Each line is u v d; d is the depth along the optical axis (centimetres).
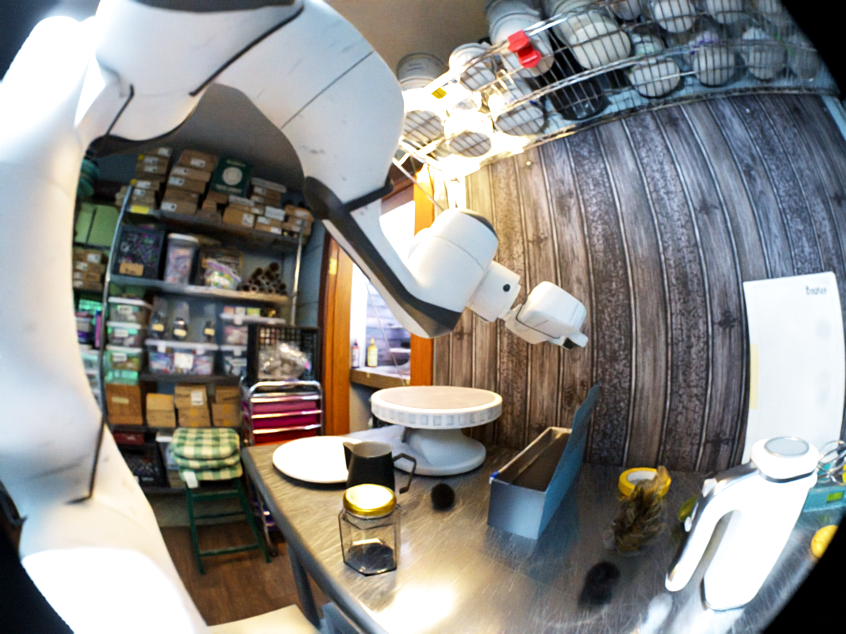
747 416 27.7
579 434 41.6
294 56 13.0
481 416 54.0
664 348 45.8
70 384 5.2
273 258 203.2
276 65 13.1
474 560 26.6
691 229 41.8
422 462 55.7
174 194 114.5
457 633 14.4
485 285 41.2
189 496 76.8
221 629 15.0
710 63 23.0
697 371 39.2
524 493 32.3
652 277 49.1
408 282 29.5
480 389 80.6
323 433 129.2
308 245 198.9
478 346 83.1
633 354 51.1
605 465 49.0
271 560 91.4
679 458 38.2
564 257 65.8
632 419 48.8
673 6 15.8
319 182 20.8
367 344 181.8
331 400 156.7
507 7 40.9
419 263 33.5
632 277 52.8
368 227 24.0
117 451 8.9
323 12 12.3
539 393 67.0
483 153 83.0
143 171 99.1
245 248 185.3
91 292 87.2
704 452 33.9
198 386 126.8
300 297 198.7
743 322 31.9
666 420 42.7
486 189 86.0
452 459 56.2
